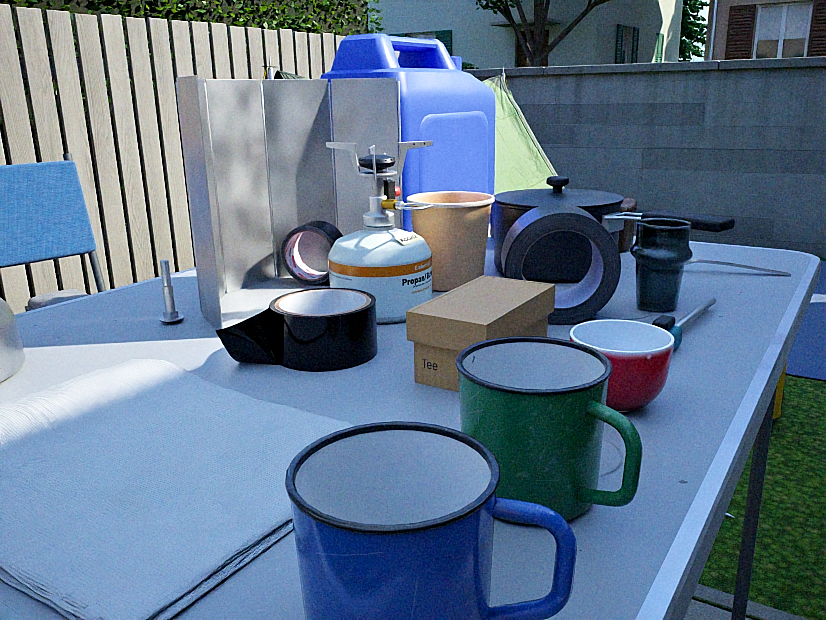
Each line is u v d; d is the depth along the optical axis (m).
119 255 3.178
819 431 1.970
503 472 0.373
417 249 0.720
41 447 0.461
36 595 0.331
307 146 0.884
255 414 0.508
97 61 2.962
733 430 0.483
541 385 0.434
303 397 0.550
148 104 3.194
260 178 0.861
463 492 0.313
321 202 0.910
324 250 0.929
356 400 0.543
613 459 0.449
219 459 0.444
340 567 0.254
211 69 3.460
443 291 0.834
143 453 0.455
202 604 0.328
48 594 0.328
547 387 0.433
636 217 0.809
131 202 3.192
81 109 2.934
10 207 1.429
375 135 0.890
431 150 1.026
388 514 0.331
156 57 3.195
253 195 0.856
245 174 0.840
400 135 0.887
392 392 0.556
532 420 0.358
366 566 0.250
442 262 0.818
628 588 0.333
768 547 1.479
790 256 0.972
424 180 1.022
